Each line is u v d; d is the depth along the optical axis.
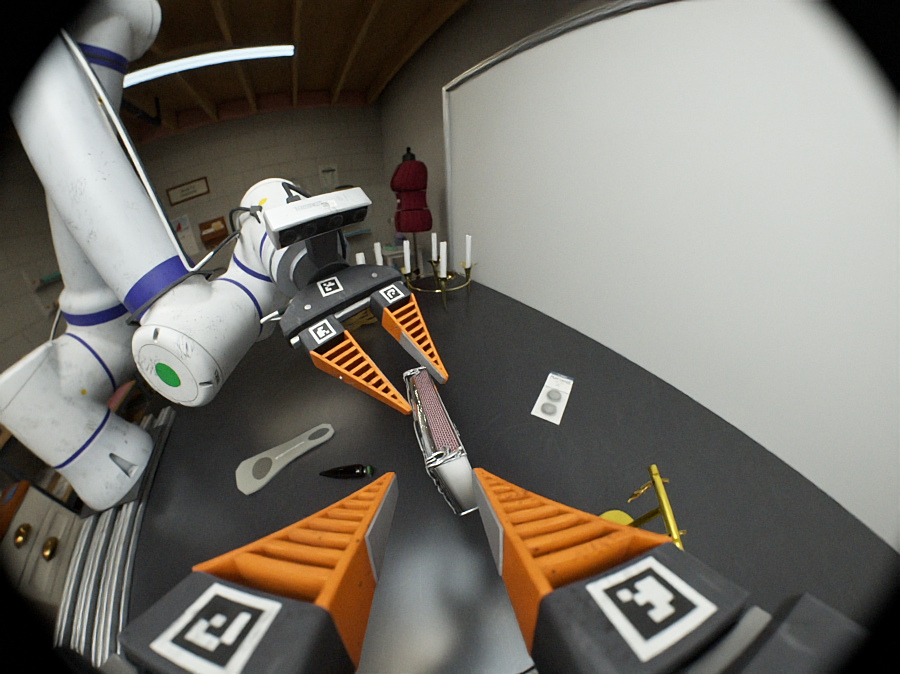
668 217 0.335
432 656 0.127
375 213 2.593
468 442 0.369
